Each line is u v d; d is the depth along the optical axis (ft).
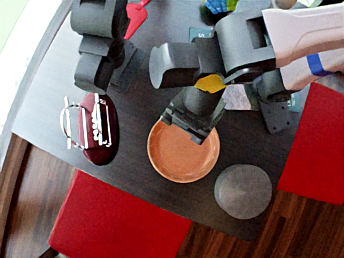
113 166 2.053
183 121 1.418
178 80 1.170
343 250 4.289
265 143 2.092
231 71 1.056
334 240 4.319
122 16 1.208
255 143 2.091
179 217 2.836
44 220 4.305
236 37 0.999
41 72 2.137
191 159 2.038
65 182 4.400
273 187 2.050
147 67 2.151
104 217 2.811
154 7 2.220
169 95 2.126
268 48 0.953
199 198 2.034
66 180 4.405
